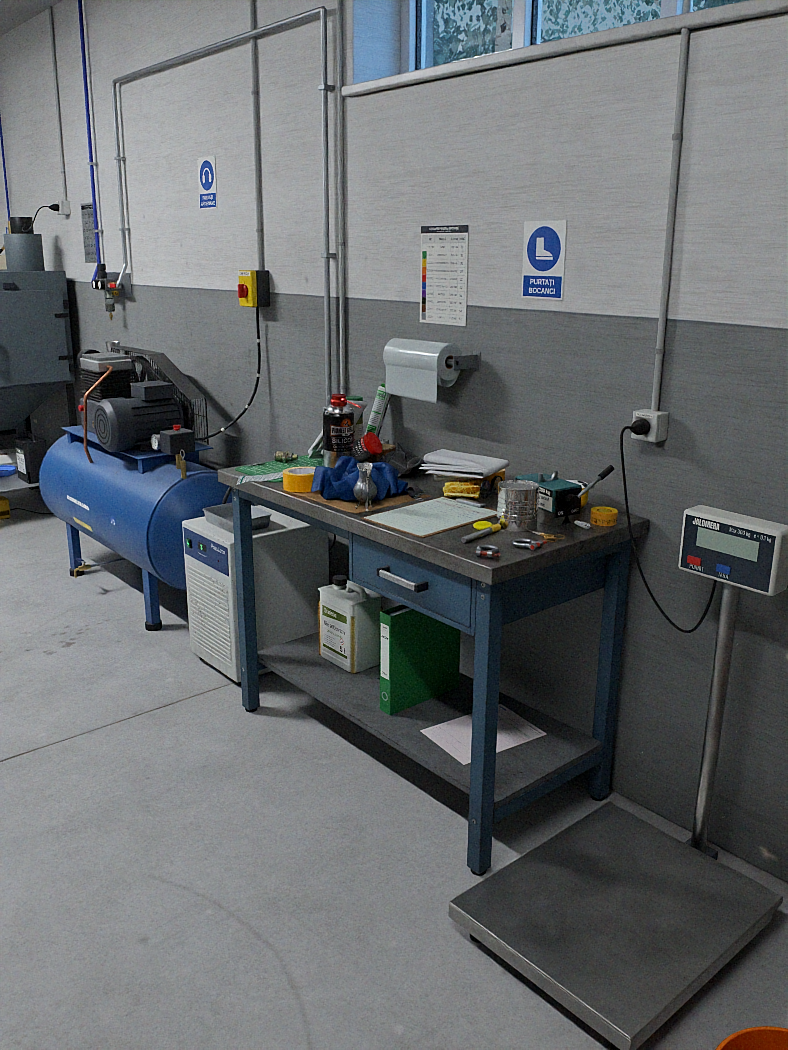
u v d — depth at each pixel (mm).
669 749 2403
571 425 2461
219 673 3303
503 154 2467
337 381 3246
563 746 2452
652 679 2405
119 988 1868
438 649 2687
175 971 1917
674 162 2058
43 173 5026
